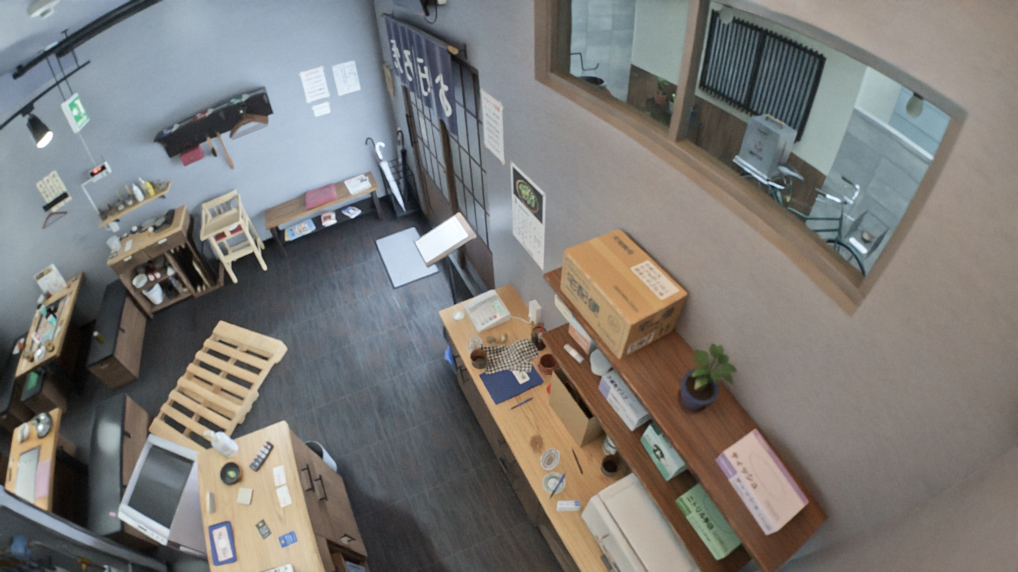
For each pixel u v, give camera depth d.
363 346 3.236
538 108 1.404
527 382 1.989
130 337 3.110
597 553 1.453
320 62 3.231
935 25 0.278
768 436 0.906
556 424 1.852
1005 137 0.247
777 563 0.696
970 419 0.381
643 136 1.040
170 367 3.122
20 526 0.952
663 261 1.106
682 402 0.984
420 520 2.332
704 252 0.942
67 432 2.575
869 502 0.615
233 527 1.468
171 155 3.027
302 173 3.880
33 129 0.978
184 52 2.532
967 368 0.384
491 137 1.894
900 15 0.320
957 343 0.399
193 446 2.511
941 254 0.402
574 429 1.733
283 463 1.693
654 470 1.190
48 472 1.653
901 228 0.491
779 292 0.763
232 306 3.595
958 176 0.339
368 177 4.138
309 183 3.991
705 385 0.930
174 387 2.980
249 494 1.570
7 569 0.921
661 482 1.162
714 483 0.851
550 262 1.822
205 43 2.586
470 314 2.274
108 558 1.442
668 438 0.950
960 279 0.377
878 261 0.554
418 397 2.920
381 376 3.046
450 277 2.841
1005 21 0.182
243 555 1.387
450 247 2.543
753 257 0.802
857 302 0.622
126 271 3.218
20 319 2.828
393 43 2.698
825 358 0.688
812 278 0.677
